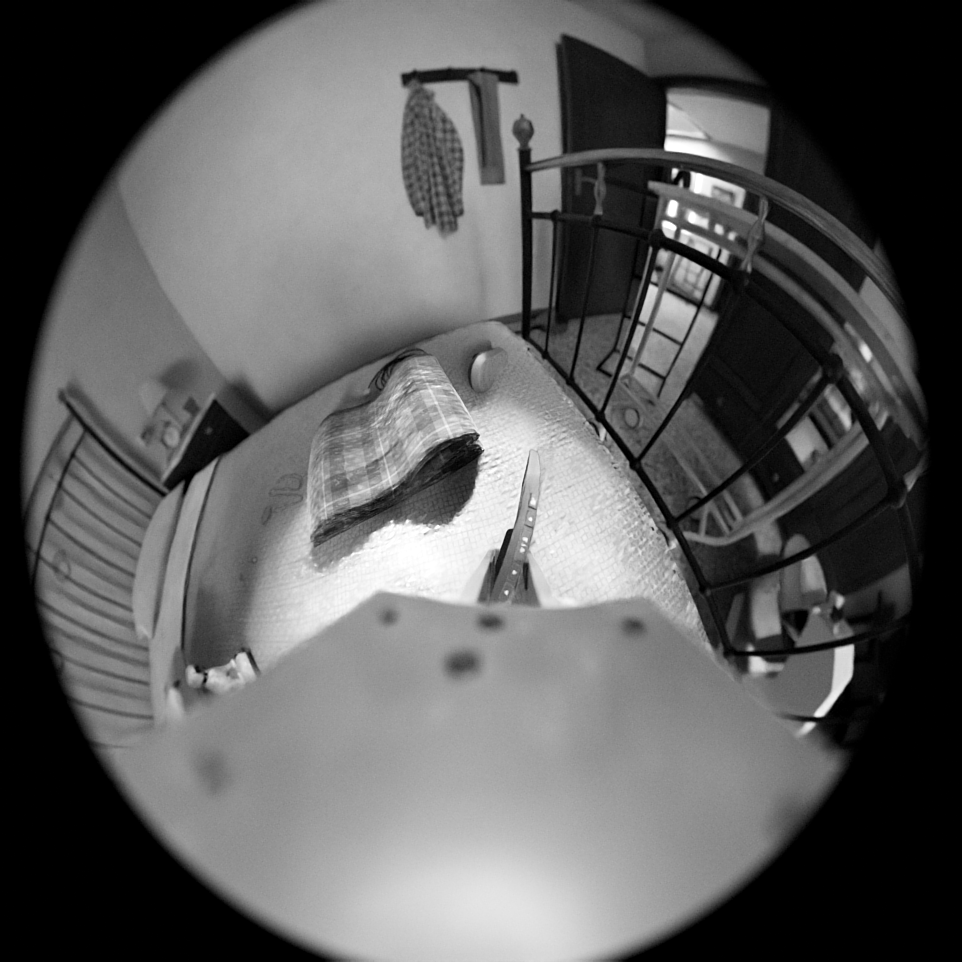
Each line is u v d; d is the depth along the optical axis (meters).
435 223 0.927
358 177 0.581
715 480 0.502
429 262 1.116
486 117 0.441
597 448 0.306
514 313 1.577
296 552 0.283
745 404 0.599
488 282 1.333
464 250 1.115
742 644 0.338
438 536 0.282
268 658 0.203
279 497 0.358
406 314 1.336
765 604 0.275
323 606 0.239
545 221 1.042
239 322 0.811
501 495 0.291
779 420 0.422
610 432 0.443
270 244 0.617
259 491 0.367
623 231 0.204
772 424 0.464
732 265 1.147
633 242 1.076
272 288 0.806
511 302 1.501
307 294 0.954
